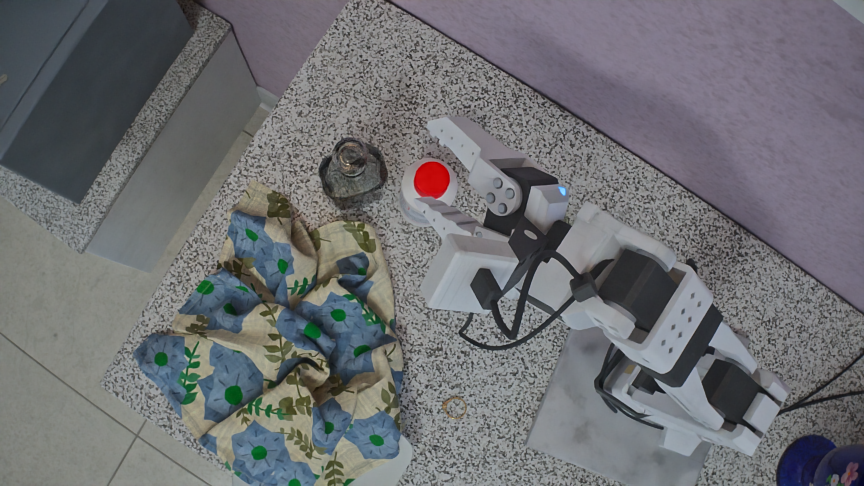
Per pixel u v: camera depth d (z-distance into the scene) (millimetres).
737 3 485
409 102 800
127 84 1118
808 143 583
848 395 789
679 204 804
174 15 1128
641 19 574
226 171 1636
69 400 1565
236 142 1644
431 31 809
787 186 669
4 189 1190
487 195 484
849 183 595
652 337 444
